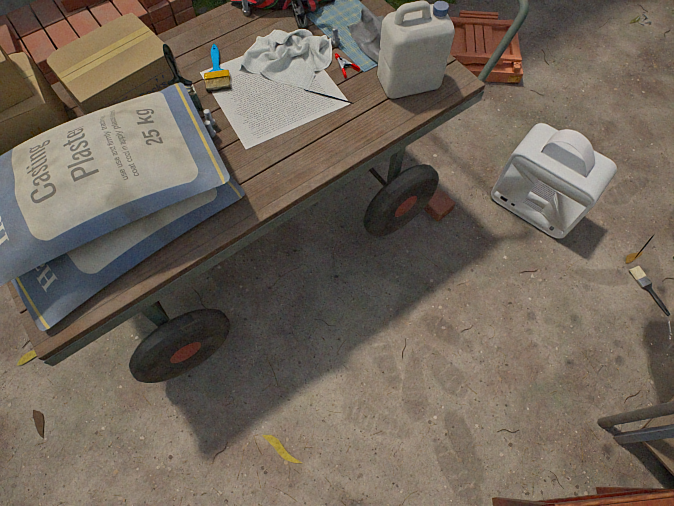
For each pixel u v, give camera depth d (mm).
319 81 1508
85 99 1270
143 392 1806
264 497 1646
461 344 1882
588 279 2002
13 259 1041
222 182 1124
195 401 1791
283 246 2078
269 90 1492
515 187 2006
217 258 1285
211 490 1656
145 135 1122
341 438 1726
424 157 2287
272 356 1865
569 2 2788
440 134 2349
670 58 2582
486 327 1912
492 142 2326
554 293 1975
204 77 1493
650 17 2731
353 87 1497
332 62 1546
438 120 1483
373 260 2047
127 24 1401
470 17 2551
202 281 2008
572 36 2658
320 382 1820
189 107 1235
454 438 1728
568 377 1822
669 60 2575
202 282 2006
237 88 1497
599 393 1794
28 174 1070
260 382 1821
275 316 1938
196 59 1556
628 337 1890
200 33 1612
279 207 1303
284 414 1768
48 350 1129
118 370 1843
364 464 1691
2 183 1099
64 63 1332
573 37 2655
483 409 1772
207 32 1614
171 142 1127
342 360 1857
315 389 1808
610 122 2380
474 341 1887
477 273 2017
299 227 2120
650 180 2224
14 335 1906
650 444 1562
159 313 1521
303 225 2124
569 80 2508
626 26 2696
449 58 1553
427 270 2025
